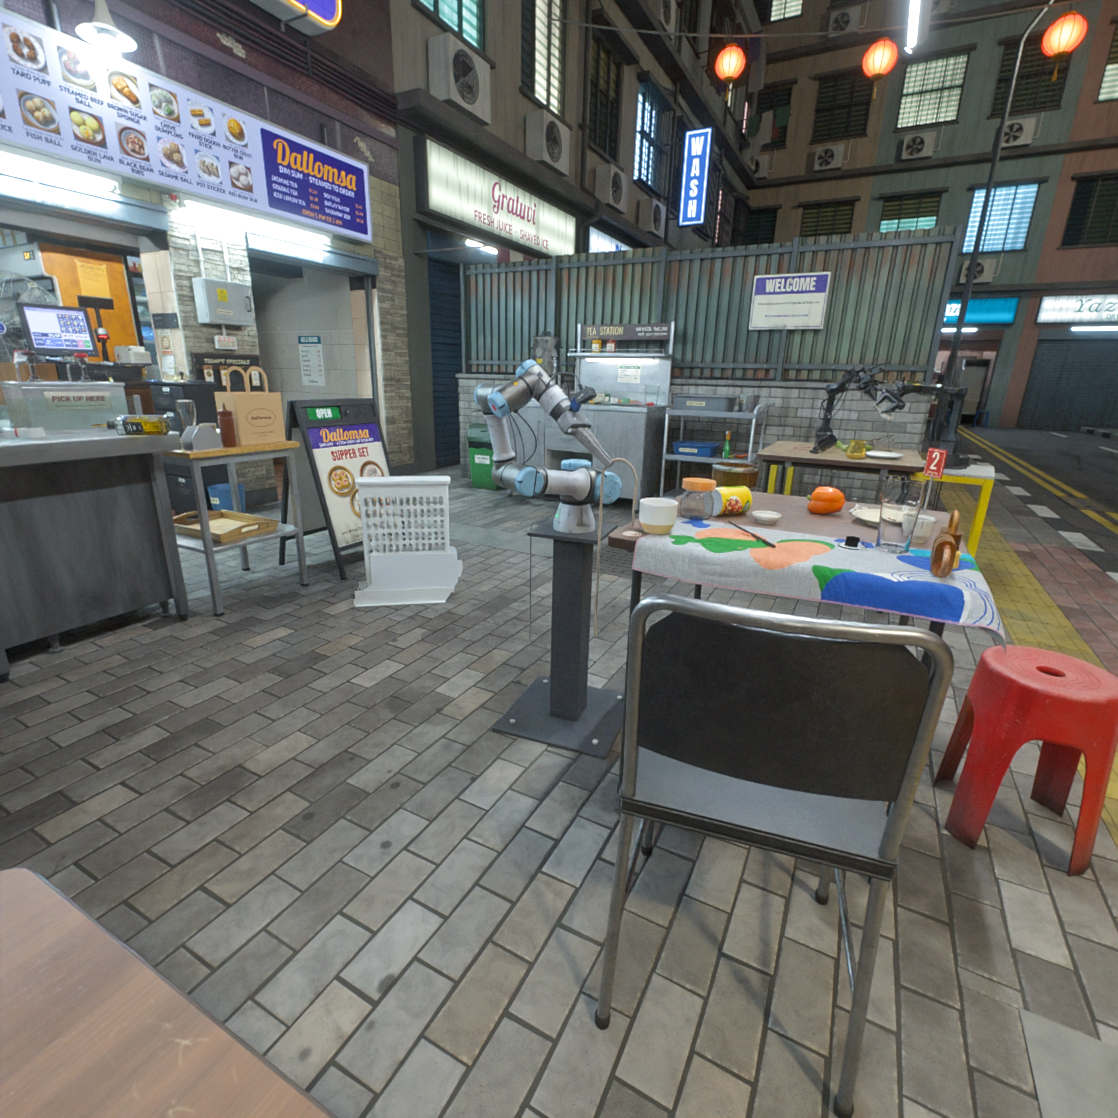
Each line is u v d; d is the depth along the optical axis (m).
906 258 4.248
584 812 1.556
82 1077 0.306
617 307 5.303
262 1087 0.303
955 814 1.498
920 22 2.760
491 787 1.643
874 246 4.289
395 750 1.794
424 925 1.228
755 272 4.729
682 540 1.342
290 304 6.371
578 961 1.161
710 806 0.911
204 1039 0.324
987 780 1.425
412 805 1.565
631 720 0.860
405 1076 0.964
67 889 1.292
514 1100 0.936
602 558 3.743
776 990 1.113
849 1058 0.897
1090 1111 0.938
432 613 2.817
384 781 1.659
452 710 2.014
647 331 5.057
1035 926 1.258
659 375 5.109
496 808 1.563
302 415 3.065
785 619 0.691
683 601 0.739
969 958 1.184
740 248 4.717
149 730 1.862
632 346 5.330
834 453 3.057
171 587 2.646
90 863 1.362
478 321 6.037
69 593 2.302
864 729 0.730
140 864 1.360
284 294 6.375
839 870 1.142
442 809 1.559
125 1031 0.327
